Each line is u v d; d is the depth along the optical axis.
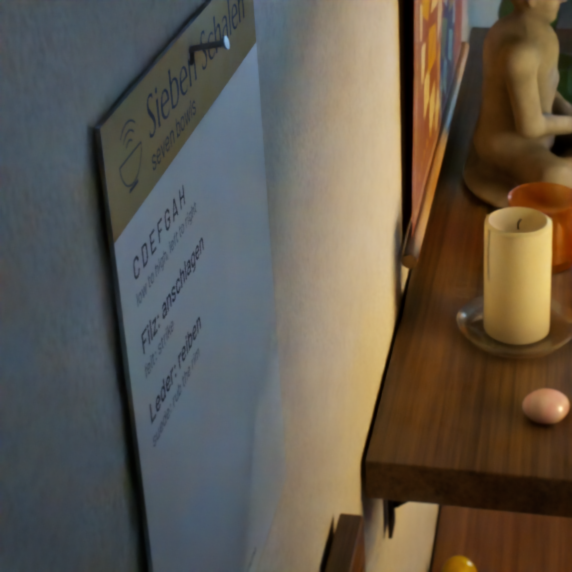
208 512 0.561
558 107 1.469
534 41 1.394
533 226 1.147
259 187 0.638
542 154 1.402
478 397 1.096
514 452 1.025
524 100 1.377
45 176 0.385
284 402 0.734
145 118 0.463
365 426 1.050
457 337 1.185
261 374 0.653
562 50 1.888
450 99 1.576
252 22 0.614
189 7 0.525
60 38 0.393
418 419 1.072
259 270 0.642
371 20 1.011
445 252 1.337
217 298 0.566
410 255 1.216
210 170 0.549
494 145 1.437
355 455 1.002
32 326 0.379
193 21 0.519
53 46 0.388
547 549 1.645
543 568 1.614
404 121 1.239
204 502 0.554
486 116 1.450
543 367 1.132
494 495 1.010
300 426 0.783
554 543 1.654
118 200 0.437
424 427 1.061
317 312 0.825
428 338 1.186
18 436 0.372
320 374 0.843
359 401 1.014
